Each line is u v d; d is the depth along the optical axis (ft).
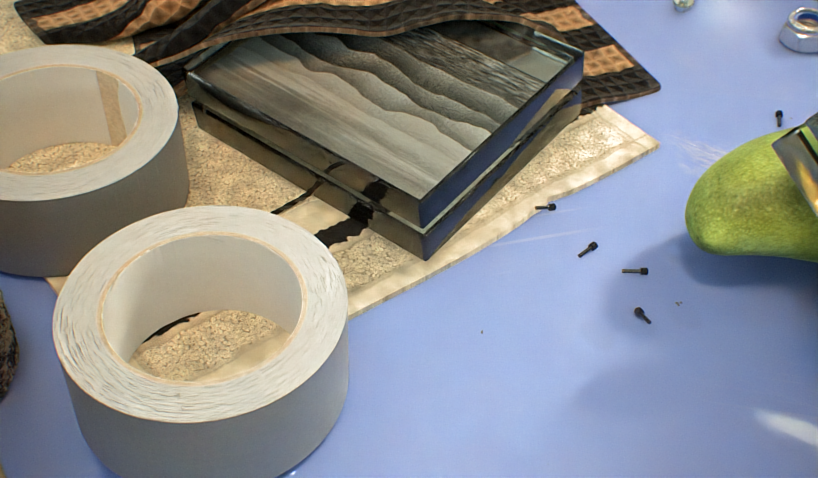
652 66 2.134
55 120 1.870
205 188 1.841
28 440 1.503
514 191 1.856
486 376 1.595
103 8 2.156
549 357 1.623
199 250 1.559
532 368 1.607
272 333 1.623
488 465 1.490
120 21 2.086
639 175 1.911
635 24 2.232
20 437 1.507
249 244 1.543
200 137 1.932
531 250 1.777
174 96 1.756
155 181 1.681
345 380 1.515
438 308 1.684
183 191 1.787
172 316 1.625
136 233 1.539
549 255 1.770
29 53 1.822
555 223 1.822
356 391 1.570
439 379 1.589
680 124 2.012
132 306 1.544
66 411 1.537
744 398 1.582
